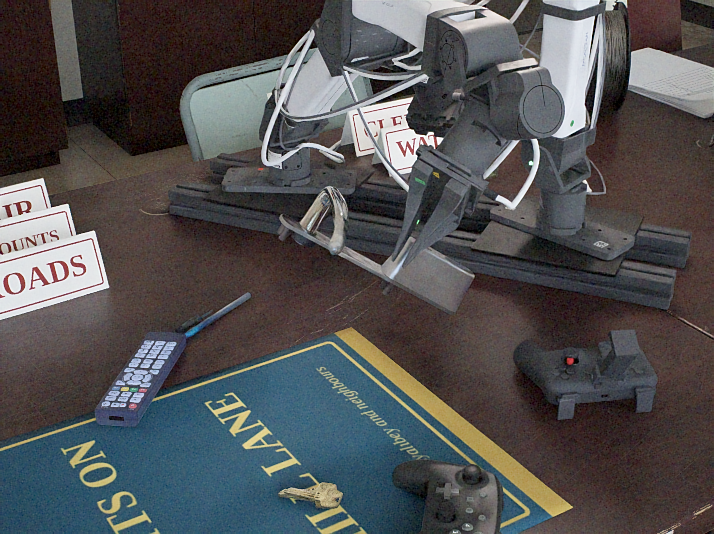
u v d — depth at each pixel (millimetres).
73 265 1506
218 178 1831
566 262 1491
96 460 1197
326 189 1187
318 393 1305
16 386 1324
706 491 1146
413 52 1587
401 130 1867
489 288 1526
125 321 1455
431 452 1205
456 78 1193
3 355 1384
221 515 1118
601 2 1449
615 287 1492
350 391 1308
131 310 1480
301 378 1333
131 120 3799
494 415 1266
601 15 1448
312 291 1522
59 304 1495
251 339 1414
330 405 1284
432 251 1244
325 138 2019
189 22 3772
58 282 1496
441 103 1658
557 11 1415
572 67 1444
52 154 3845
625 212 1627
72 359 1375
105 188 1830
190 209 1720
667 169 1883
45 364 1366
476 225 1675
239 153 1959
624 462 1189
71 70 4116
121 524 1107
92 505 1132
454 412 1270
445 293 1251
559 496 1140
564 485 1157
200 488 1155
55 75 3680
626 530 1095
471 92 1188
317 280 1549
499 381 1326
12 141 3689
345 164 1912
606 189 1813
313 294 1514
